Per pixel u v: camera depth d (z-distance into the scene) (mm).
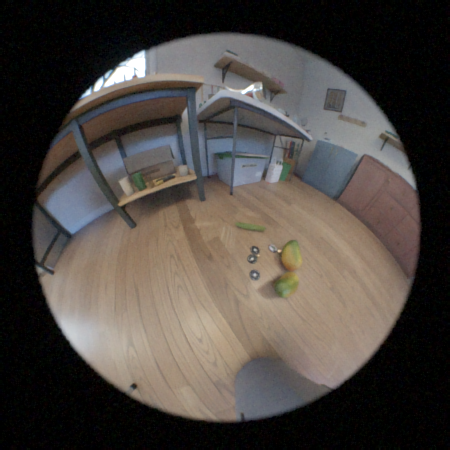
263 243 489
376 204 425
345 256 391
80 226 483
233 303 300
